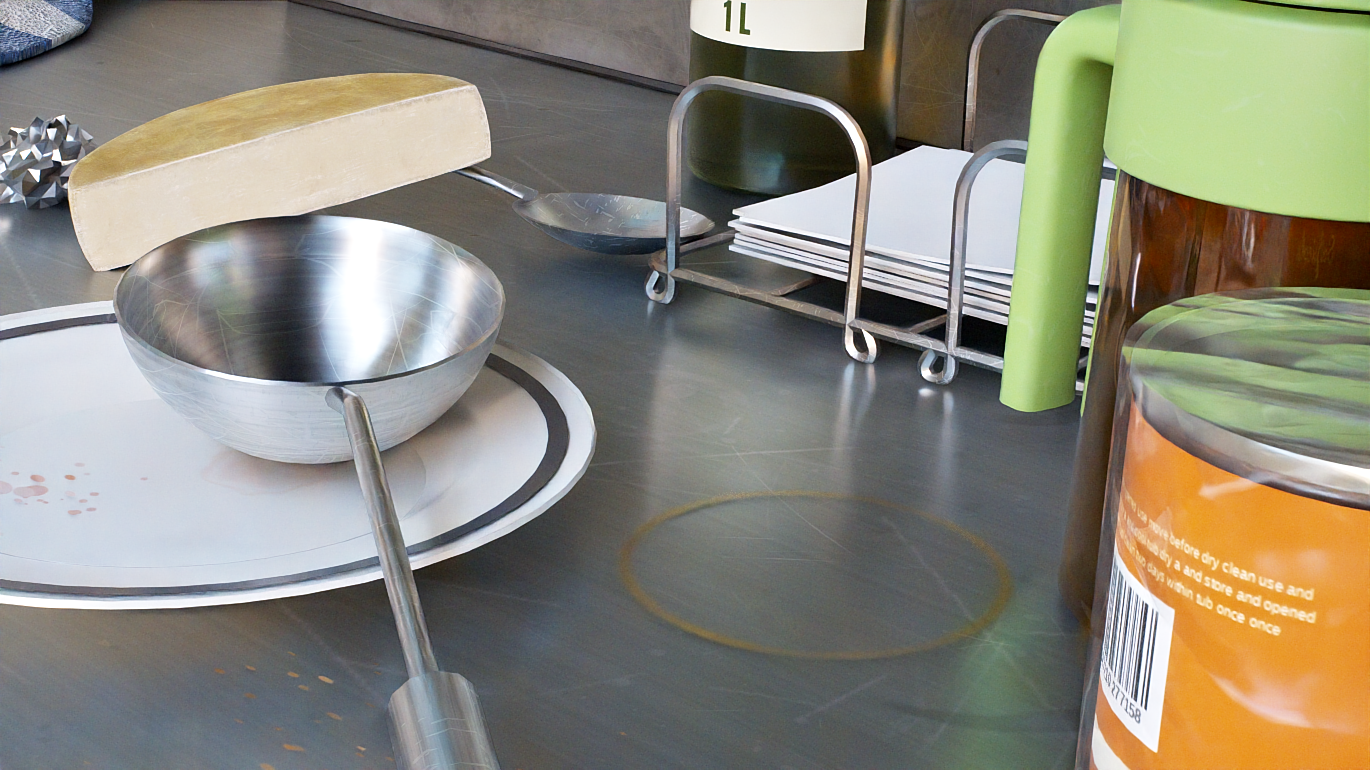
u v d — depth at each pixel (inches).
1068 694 17.81
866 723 17.22
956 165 29.60
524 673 17.79
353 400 18.23
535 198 29.31
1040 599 19.46
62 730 16.66
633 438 22.73
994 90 33.67
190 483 20.69
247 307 22.38
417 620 15.69
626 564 19.82
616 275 28.01
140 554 19.18
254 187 27.82
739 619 18.86
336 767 16.29
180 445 21.57
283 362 22.33
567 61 39.64
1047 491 21.81
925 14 34.21
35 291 26.51
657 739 16.86
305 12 43.58
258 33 41.46
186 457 21.29
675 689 17.63
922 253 25.59
